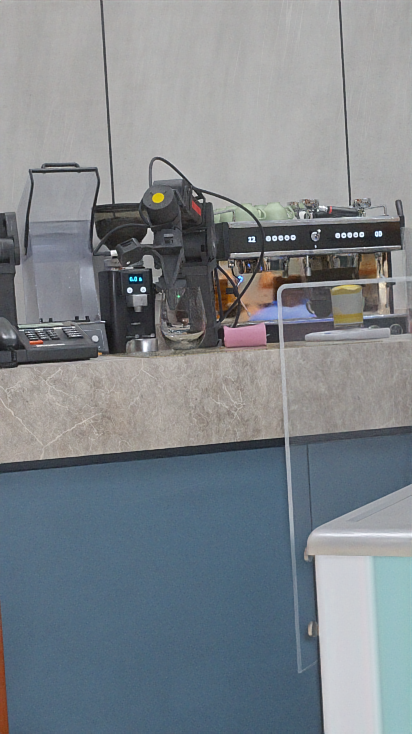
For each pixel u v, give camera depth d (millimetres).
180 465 2745
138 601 2722
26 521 2647
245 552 2792
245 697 2799
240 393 2750
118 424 2671
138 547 2720
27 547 2649
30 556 2651
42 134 5387
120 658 2713
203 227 3335
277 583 2816
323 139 5768
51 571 2665
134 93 5503
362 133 5825
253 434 2761
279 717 2823
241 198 5657
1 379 2596
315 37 5748
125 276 5202
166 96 5546
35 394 2617
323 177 5772
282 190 5714
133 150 5506
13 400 2604
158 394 2695
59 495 2667
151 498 2727
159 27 5531
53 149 5403
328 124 5774
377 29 5838
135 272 5214
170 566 2742
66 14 5409
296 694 2834
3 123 5338
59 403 2633
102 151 5466
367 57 5825
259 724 2809
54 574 2667
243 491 2789
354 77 5808
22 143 5363
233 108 5638
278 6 5692
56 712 2674
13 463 2684
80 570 2683
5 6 5331
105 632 2702
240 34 5642
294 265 5292
